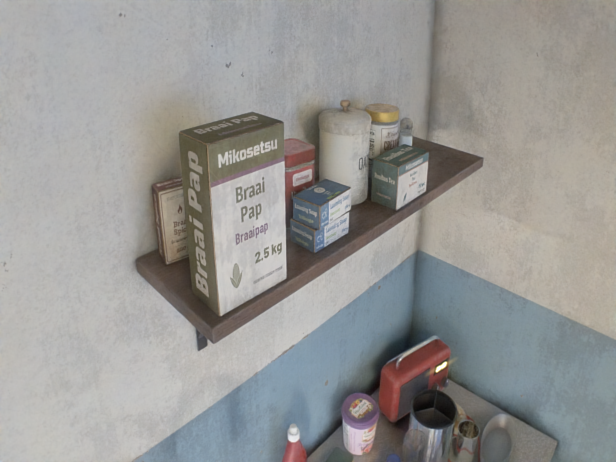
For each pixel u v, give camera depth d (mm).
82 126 644
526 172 1239
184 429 937
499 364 1439
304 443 1308
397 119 1035
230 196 602
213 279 622
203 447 993
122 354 784
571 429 1291
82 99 634
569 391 1275
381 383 1410
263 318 1052
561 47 1086
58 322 676
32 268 626
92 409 754
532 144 1208
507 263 1344
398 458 1266
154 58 710
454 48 1306
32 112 579
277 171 653
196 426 963
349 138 899
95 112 655
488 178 1328
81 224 676
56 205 638
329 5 984
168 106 751
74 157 645
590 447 1252
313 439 1340
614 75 1004
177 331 870
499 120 1261
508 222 1313
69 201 653
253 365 1061
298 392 1225
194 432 962
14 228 593
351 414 1303
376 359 1525
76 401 726
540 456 1280
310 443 1333
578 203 1149
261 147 621
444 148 1275
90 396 747
